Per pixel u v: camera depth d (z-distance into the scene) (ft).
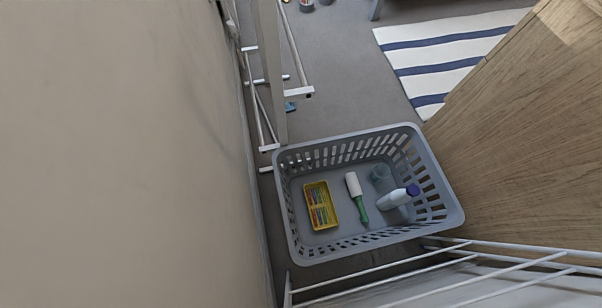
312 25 4.638
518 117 1.688
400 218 3.001
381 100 3.843
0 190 0.322
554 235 1.616
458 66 4.180
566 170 1.471
